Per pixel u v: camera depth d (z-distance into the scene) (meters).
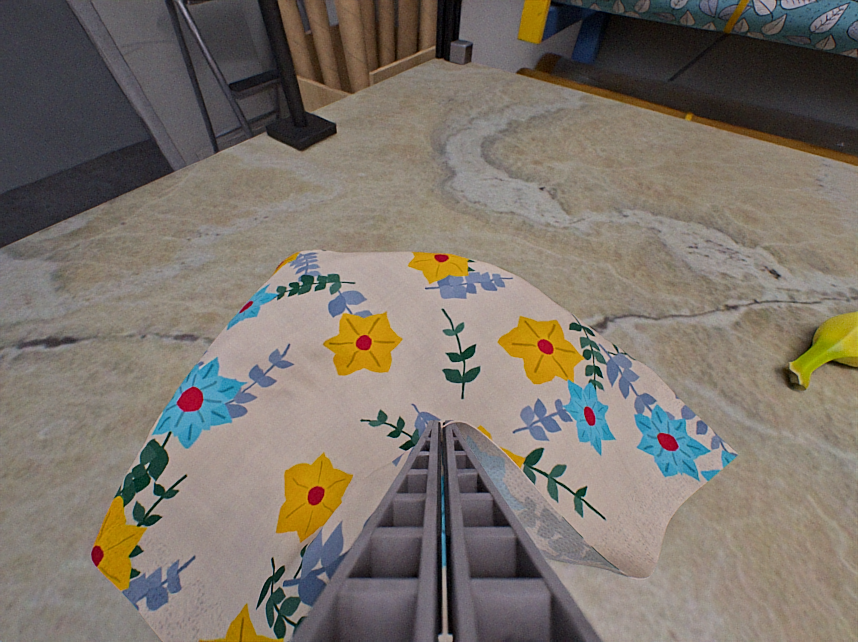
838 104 0.691
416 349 0.207
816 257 0.304
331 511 0.167
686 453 0.193
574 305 0.259
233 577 0.153
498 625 0.051
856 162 0.510
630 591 0.156
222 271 0.267
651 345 0.239
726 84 0.763
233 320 0.201
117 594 0.149
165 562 0.154
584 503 0.154
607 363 0.203
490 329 0.195
